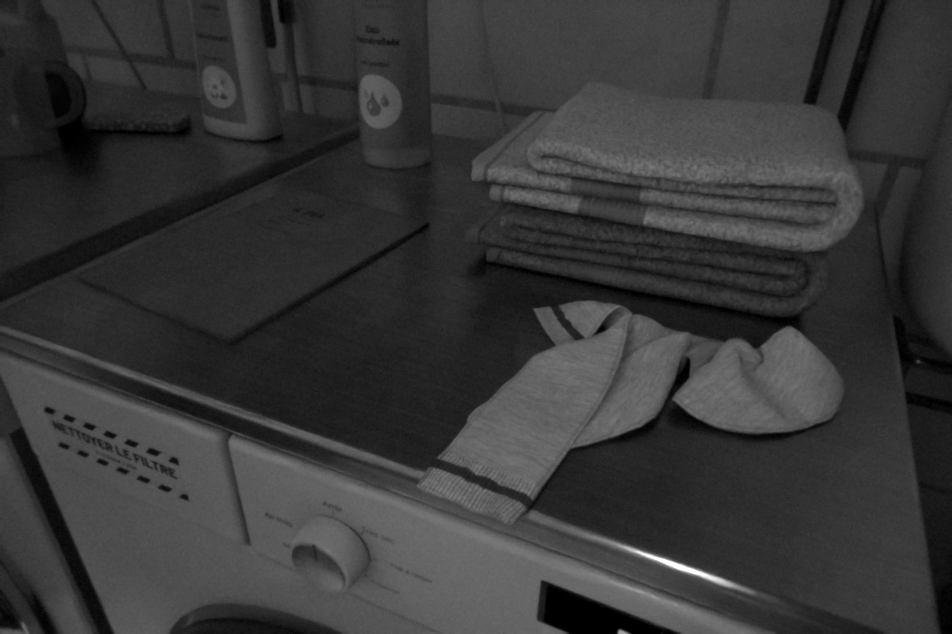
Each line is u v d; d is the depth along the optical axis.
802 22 0.758
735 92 0.820
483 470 0.346
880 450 0.373
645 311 0.499
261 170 0.763
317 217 0.628
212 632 0.505
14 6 0.884
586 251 0.528
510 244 0.546
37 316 0.473
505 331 0.470
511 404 0.393
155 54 1.172
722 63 0.811
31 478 0.588
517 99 0.940
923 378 0.890
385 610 0.429
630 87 0.870
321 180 0.723
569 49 0.879
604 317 0.448
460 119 0.991
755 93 0.812
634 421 0.380
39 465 0.592
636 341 0.440
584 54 0.874
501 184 0.518
